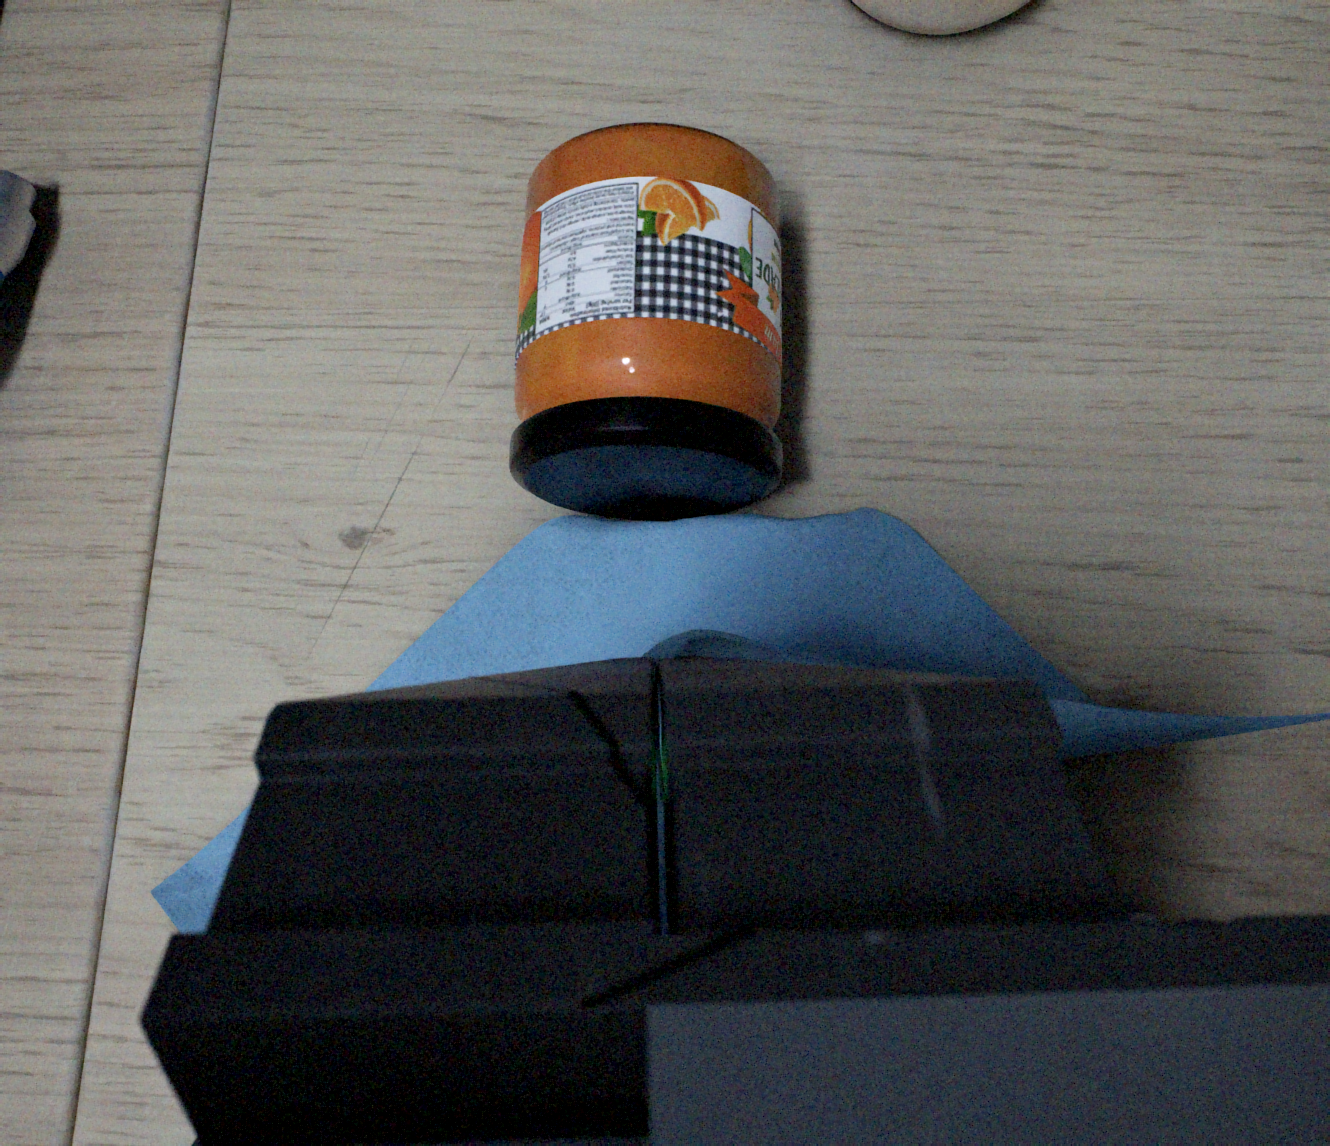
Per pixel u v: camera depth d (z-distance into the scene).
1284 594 0.285
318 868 0.066
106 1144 0.275
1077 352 0.305
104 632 0.307
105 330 0.330
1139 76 0.324
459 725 0.072
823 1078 0.051
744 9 0.339
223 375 0.323
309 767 0.071
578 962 0.056
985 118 0.324
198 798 0.294
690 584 0.284
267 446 0.317
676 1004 0.054
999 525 0.295
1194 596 0.287
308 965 0.056
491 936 0.058
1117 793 0.276
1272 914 0.267
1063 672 0.285
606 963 0.056
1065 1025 0.053
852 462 0.302
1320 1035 0.052
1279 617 0.284
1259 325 0.303
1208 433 0.297
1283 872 0.269
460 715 0.073
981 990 0.055
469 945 0.057
